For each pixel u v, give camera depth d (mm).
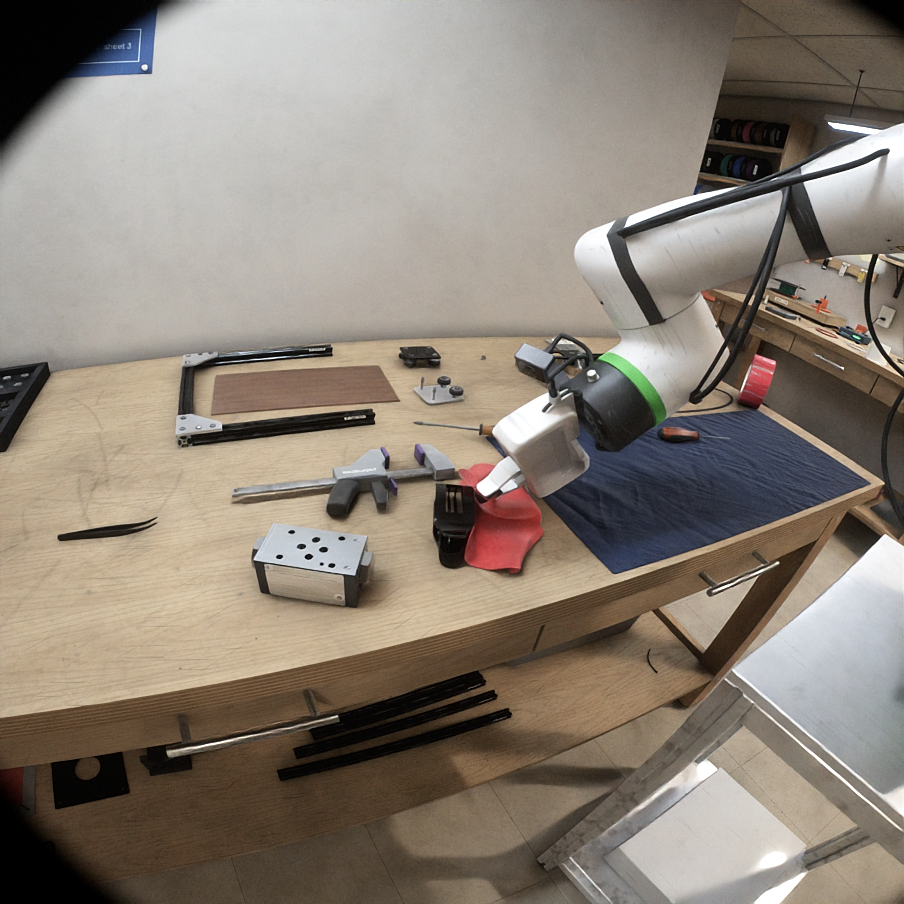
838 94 1960
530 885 868
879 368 1878
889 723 382
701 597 1780
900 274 2153
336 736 946
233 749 860
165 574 439
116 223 685
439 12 694
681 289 476
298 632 421
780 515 717
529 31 781
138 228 711
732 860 754
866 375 1964
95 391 713
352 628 437
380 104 776
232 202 771
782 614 1749
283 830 742
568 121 951
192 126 650
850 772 338
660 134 1059
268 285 903
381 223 933
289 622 428
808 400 2823
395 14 667
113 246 705
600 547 593
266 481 596
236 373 834
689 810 853
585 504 664
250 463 622
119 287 753
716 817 840
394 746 942
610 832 883
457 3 693
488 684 1135
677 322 508
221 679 361
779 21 1361
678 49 918
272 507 558
